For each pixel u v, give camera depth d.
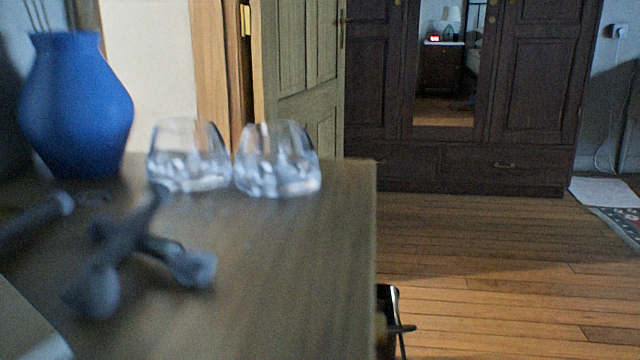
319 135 2.385
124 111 0.659
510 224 2.727
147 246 0.444
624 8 3.208
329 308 0.394
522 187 3.075
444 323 1.897
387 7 2.808
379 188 3.174
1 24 0.664
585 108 3.428
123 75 1.930
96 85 0.633
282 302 0.402
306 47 2.114
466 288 2.126
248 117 1.891
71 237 0.511
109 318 0.383
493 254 2.407
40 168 0.716
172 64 1.896
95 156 0.652
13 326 0.307
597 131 3.469
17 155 0.700
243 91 1.827
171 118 1.966
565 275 2.230
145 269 0.451
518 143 2.975
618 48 3.286
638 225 2.709
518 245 2.496
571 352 1.750
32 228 0.504
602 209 2.913
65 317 0.384
